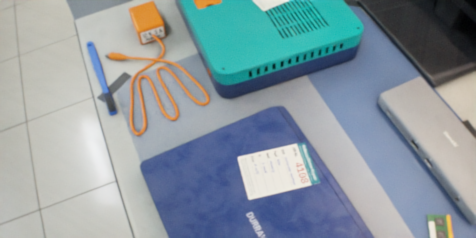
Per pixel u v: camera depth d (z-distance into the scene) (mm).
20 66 1751
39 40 1837
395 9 692
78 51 1780
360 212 502
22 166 1459
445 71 610
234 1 644
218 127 581
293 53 576
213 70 574
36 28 1886
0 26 1914
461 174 498
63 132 1538
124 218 1336
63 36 1842
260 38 595
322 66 624
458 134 531
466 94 598
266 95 610
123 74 645
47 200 1379
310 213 486
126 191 531
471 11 563
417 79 587
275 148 538
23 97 1648
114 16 725
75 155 1478
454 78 607
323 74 629
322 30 601
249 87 599
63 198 1382
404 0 705
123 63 658
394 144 555
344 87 613
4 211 1359
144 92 622
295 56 581
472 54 629
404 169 532
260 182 511
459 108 584
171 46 675
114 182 1412
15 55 1790
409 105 561
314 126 576
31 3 2001
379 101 583
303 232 473
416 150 540
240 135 552
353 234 469
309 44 585
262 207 493
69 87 1664
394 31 661
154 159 536
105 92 604
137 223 506
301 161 525
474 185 488
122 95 621
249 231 477
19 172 1445
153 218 509
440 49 636
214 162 530
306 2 638
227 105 602
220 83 582
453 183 492
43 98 1638
